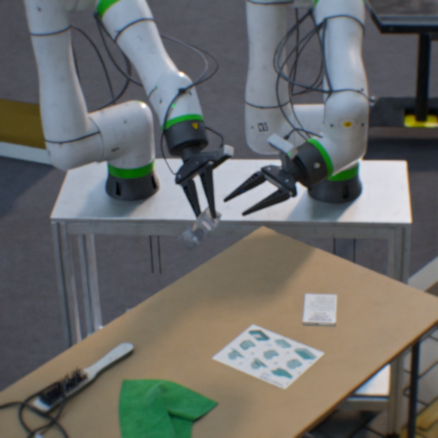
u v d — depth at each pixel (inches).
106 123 136.99
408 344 117.27
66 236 140.40
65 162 135.77
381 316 121.00
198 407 110.10
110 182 142.43
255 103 135.49
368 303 122.91
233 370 114.60
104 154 137.27
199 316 121.98
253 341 118.20
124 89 137.46
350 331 119.10
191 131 121.67
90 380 113.37
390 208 138.56
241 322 120.91
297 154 122.10
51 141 135.12
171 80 123.08
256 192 142.53
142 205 140.88
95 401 111.46
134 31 130.43
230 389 112.28
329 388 111.94
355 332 118.93
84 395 112.23
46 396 110.69
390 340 117.69
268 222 137.38
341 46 123.50
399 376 145.97
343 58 122.30
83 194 143.43
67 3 130.84
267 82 134.29
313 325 120.11
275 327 120.03
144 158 140.33
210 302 123.94
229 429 107.66
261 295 124.68
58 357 117.12
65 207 141.06
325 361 115.29
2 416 110.12
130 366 115.60
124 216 138.96
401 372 145.67
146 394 111.82
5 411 110.69
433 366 162.62
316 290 125.11
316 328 119.68
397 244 137.40
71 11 133.40
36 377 114.66
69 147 134.95
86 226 139.62
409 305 122.40
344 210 138.51
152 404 109.56
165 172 147.22
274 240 133.33
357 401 148.32
